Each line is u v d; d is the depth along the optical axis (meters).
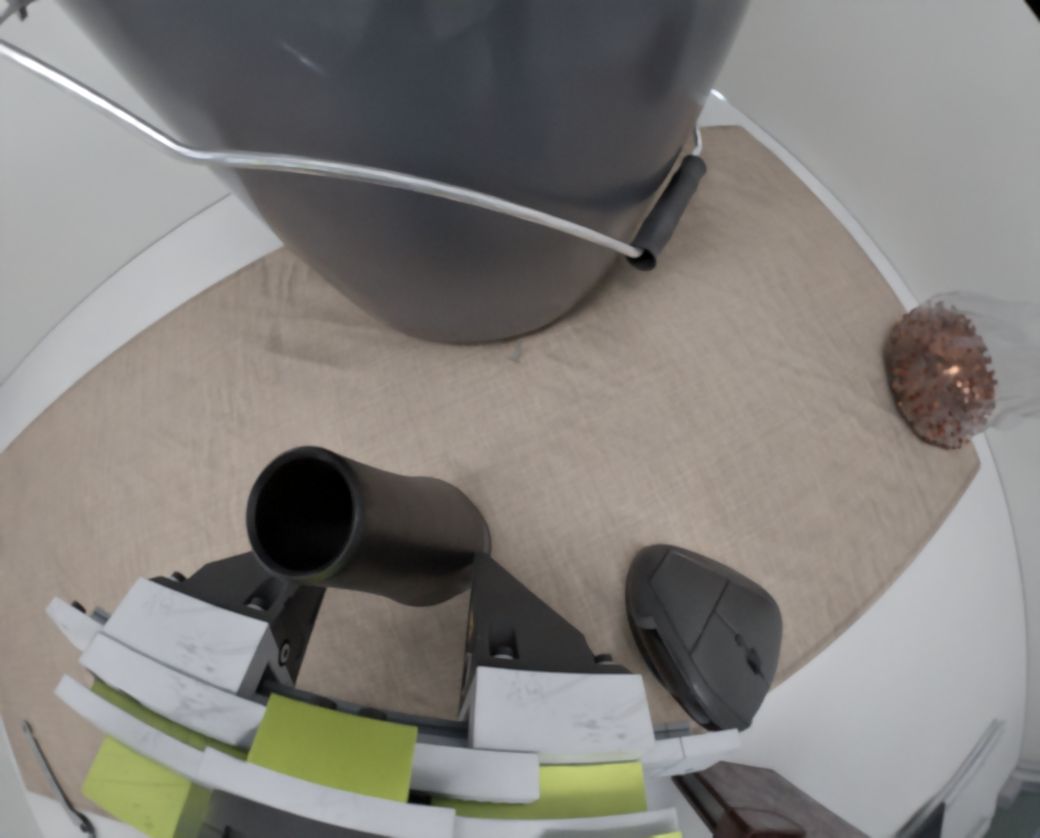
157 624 0.072
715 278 0.250
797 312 0.235
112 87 0.179
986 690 0.101
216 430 0.257
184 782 0.057
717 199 0.276
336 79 0.065
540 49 0.061
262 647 0.079
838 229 0.257
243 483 0.241
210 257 0.323
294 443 0.245
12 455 0.295
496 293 0.172
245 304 0.291
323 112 0.074
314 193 0.106
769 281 0.245
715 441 0.215
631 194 0.129
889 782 0.111
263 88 0.065
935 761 0.099
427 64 0.063
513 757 0.064
